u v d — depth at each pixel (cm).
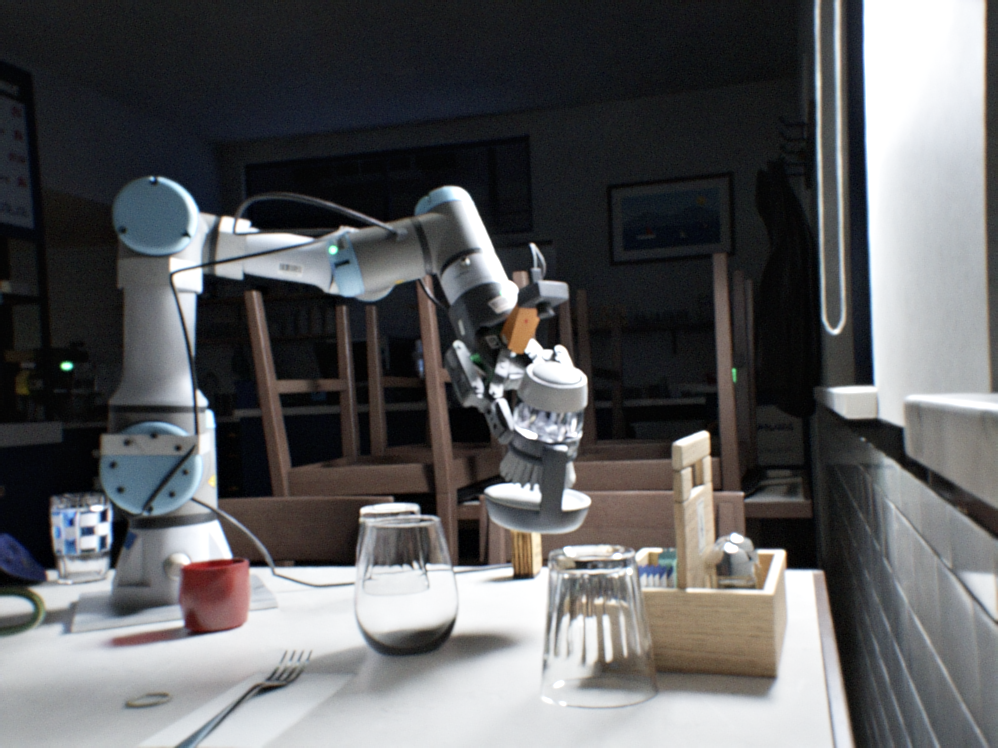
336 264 104.9
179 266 101.9
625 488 190.9
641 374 760.3
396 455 241.4
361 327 819.4
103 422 800.3
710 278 746.7
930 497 75.1
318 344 611.1
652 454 225.3
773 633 76.6
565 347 230.5
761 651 76.8
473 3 567.3
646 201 757.2
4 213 607.6
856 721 224.2
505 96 738.1
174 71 665.1
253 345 204.7
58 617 112.6
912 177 78.5
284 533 173.5
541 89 725.5
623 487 190.9
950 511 65.8
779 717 67.8
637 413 759.8
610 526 158.8
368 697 75.6
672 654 78.8
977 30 52.3
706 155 747.0
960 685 67.0
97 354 882.9
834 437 246.1
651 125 757.3
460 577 123.5
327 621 102.3
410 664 84.3
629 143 761.6
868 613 155.1
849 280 270.8
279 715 71.6
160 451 99.2
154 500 99.3
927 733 88.1
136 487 99.0
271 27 593.3
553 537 160.7
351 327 821.9
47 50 626.9
